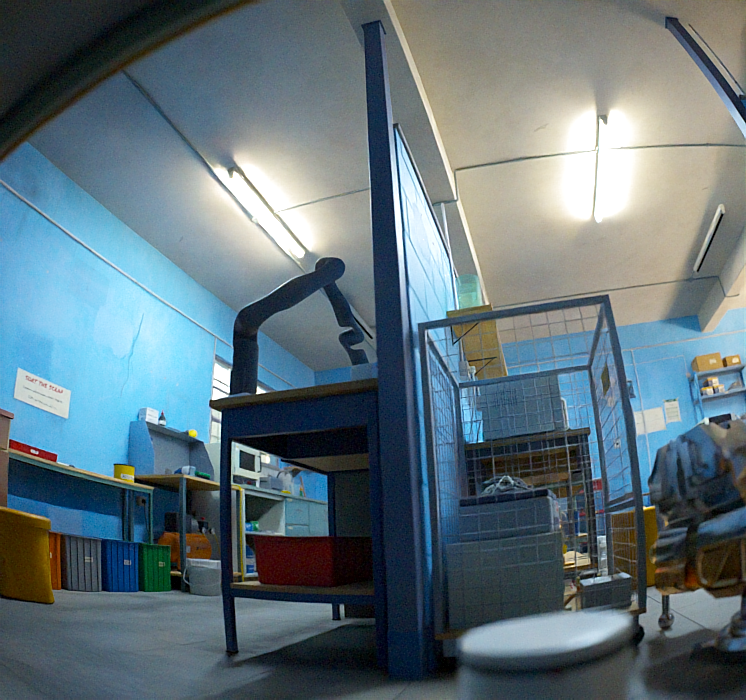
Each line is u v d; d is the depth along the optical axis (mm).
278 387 6227
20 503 2361
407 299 1526
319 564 1429
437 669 1168
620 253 4534
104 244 3492
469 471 1936
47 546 1684
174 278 4418
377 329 1432
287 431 1542
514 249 4508
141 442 3500
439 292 2162
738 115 1626
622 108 2749
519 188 3668
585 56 2373
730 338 5630
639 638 1007
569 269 4851
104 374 3387
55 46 344
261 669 1171
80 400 3097
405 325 1444
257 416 1591
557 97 2739
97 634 1255
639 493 1147
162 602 2338
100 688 737
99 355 3356
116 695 724
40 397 2712
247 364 1688
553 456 2284
